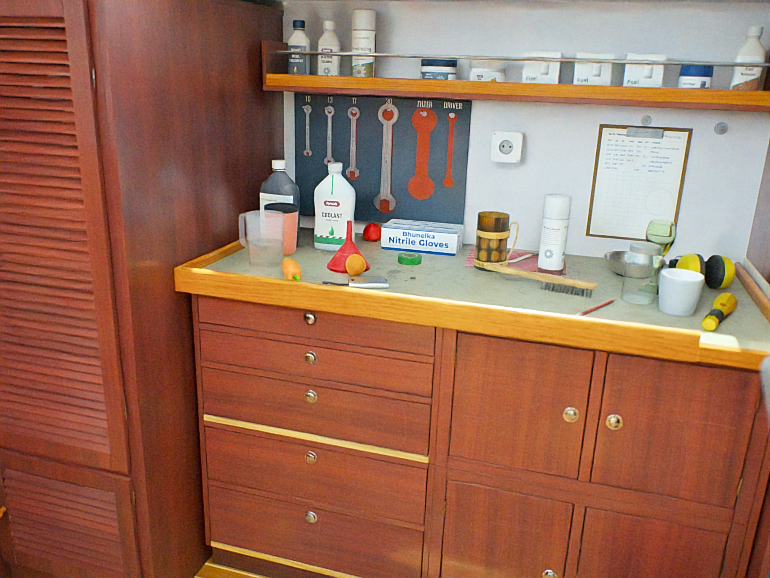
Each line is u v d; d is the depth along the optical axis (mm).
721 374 1310
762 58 1546
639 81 1608
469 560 1603
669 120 1734
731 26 1636
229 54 1695
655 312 1443
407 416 1541
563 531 1508
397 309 1430
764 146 1688
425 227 1869
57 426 1575
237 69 1741
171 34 1458
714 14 1640
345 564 1716
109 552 1648
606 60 1581
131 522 1593
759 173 1709
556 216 1614
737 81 1573
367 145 1970
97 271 1411
